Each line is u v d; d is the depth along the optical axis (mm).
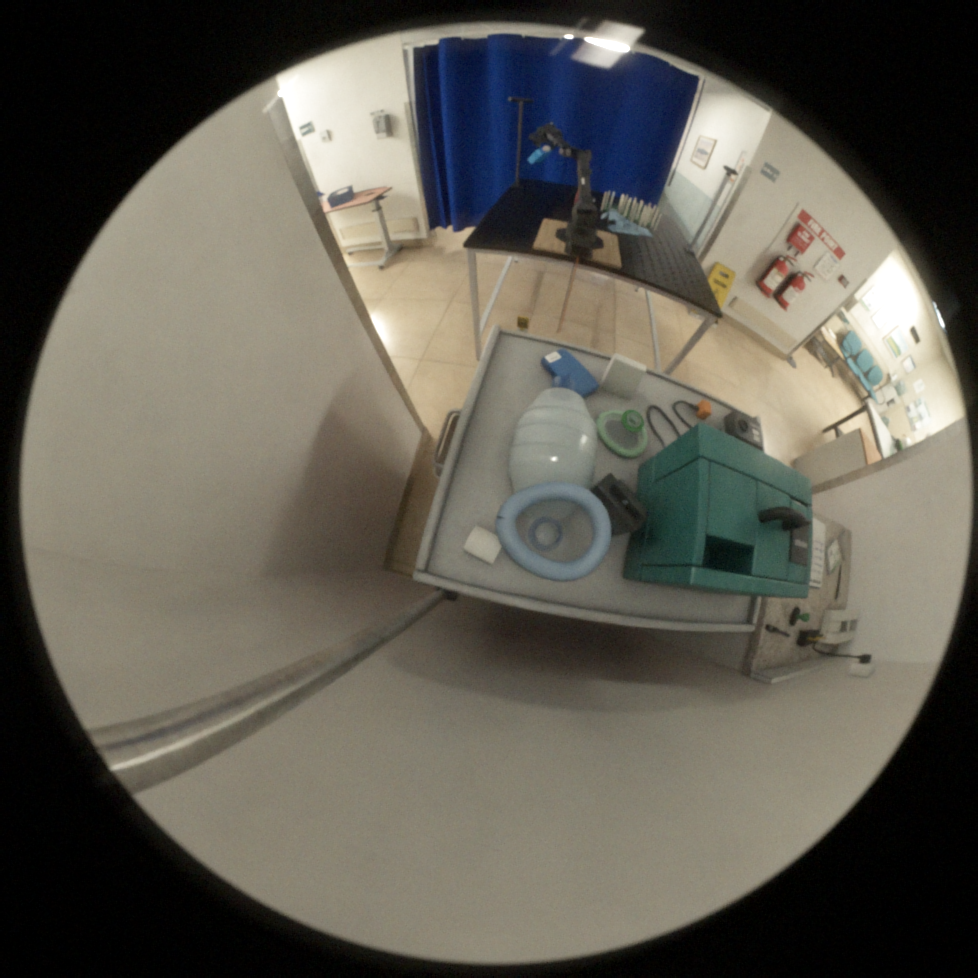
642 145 630
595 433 404
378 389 883
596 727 272
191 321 194
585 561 278
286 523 584
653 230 941
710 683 418
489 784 152
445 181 1340
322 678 99
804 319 1205
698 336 968
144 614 120
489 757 194
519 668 474
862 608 338
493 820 107
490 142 914
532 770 179
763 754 125
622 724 279
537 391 535
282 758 101
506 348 560
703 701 330
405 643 462
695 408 519
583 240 761
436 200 1536
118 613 80
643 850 58
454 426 907
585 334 1715
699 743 200
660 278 815
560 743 232
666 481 376
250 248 224
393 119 596
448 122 682
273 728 127
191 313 187
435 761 171
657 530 373
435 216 1696
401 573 1309
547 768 183
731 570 306
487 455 505
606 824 98
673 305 1852
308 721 161
